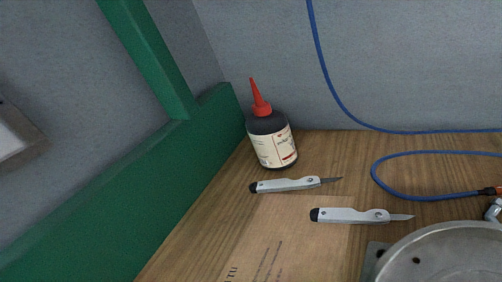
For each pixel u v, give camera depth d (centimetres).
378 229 35.3
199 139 40.9
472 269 21.1
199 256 32.4
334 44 49.2
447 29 46.8
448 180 42.7
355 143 51.2
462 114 58.2
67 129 27.6
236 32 48.3
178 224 36.3
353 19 46.2
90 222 25.9
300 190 41.3
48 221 23.5
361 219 35.3
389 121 60.0
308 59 51.2
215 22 47.3
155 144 33.2
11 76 23.5
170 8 40.6
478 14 45.1
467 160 46.7
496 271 21.0
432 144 50.7
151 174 32.6
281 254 32.2
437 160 46.8
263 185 41.0
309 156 48.1
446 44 48.5
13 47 23.6
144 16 30.5
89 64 29.6
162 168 34.2
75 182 28.4
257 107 39.0
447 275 20.8
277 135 40.7
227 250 33.1
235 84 55.1
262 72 53.2
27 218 24.6
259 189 40.4
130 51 31.4
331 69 52.4
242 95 56.8
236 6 45.5
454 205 38.5
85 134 29.3
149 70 32.9
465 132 53.4
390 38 48.1
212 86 50.5
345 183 42.4
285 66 52.2
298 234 34.4
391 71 52.2
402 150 49.2
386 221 35.5
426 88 54.4
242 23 47.2
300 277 29.8
